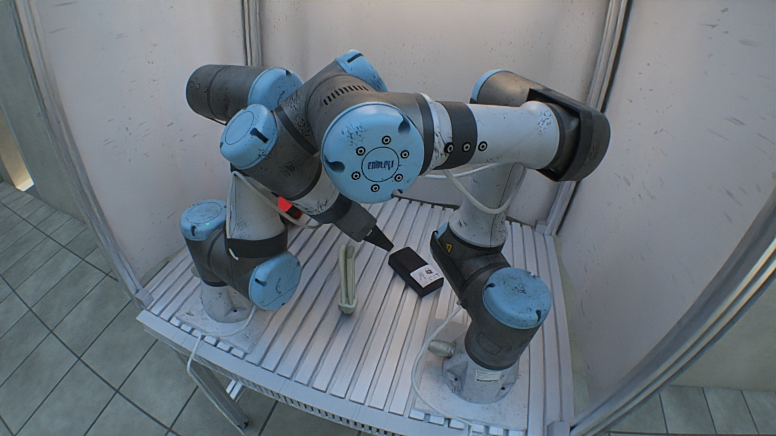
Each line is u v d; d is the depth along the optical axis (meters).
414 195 0.938
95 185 0.468
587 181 0.695
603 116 0.249
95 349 1.190
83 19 0.340
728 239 0.229
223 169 0.838
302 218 0.843
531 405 0.458
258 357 0.514
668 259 0.338
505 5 0.586
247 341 0.521
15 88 1.354
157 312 0.560
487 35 0.641
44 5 0.268
